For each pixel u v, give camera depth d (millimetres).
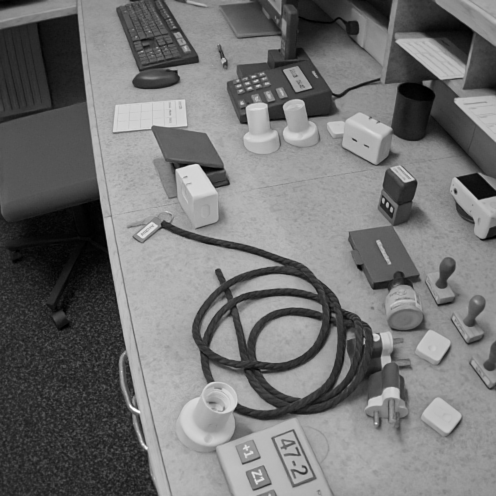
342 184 992
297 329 768
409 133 1084
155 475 614
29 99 2228
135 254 860
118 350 1613
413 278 824
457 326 765
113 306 1727
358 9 1370
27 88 2190
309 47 1388
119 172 1003
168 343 746
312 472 587
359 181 1000
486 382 698
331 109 1171
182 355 733
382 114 1166
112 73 1273
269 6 1325
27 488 1291
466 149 1073
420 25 997
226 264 850
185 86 1227
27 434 1402
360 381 675
